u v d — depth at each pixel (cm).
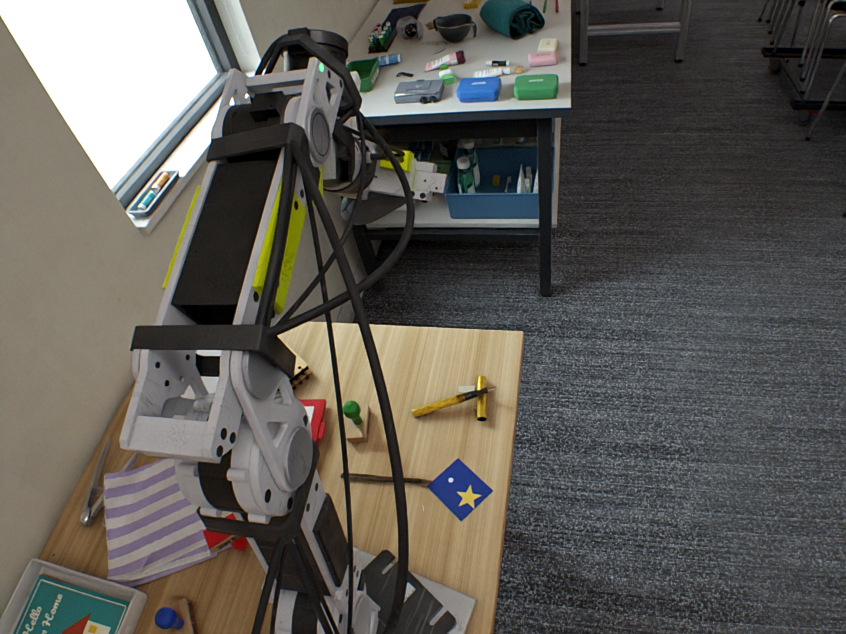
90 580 70.5
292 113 37.6
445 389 83.6
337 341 93.5
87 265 85.2
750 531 130.1
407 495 73.2
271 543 42.9
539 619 125.7
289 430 36.0
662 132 248.4
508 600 129.8
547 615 126.0
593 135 254.8
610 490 143.9
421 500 72.4
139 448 29.5
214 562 70.6
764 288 179.6
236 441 33.8
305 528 40.4
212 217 36.0
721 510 135.0
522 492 147.7
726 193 214.0
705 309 178.0
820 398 149.9
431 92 142.4
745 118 246.9
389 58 163.1
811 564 121.9
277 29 139.3
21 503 73.2
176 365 34.0
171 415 34.5
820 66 270.2
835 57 254.5
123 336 93.7
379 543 69.3
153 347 31.4
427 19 186.0
